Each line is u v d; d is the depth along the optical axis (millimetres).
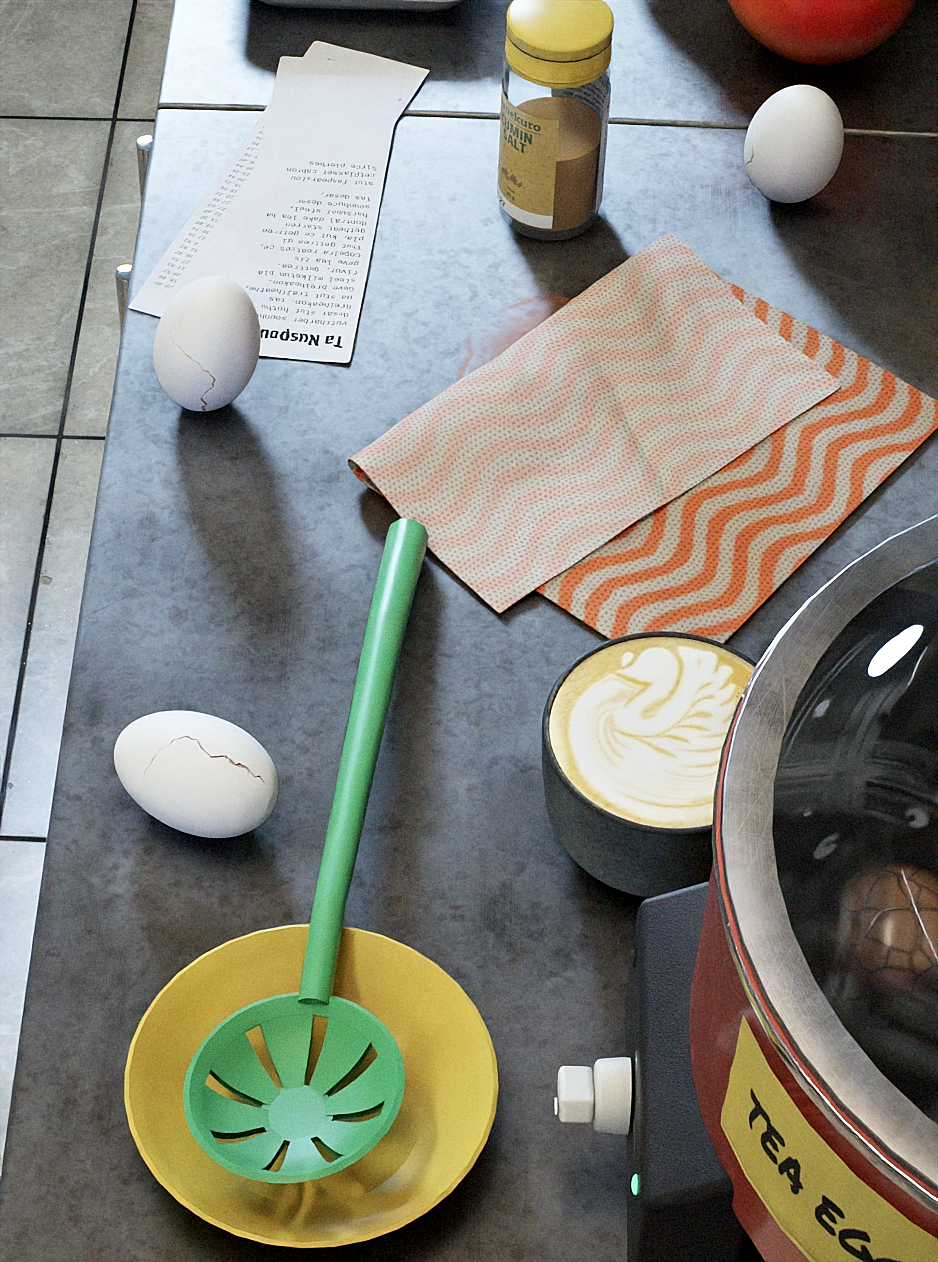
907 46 1258
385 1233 851
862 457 1091
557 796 930
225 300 1056
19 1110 900
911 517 1073
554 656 1026
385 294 1144
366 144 1201
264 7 1264
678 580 1048
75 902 952
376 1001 919
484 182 1190
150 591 1041
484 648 1027
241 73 1233
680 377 1113
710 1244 817
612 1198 885
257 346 1075
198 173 1190
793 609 1043
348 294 1142
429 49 1247
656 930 858
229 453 1086
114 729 999
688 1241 815
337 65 1236
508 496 1070
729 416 1101
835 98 1232
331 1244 848
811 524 1068
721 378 1115
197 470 1080
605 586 1045
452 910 954
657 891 938
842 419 1103
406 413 1102
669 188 1190
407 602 1015
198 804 942
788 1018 709
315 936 908
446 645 1028
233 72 1233
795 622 793
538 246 1165
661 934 856
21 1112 899
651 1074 826
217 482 1076
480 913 953
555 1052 919
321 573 1048
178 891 956
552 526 1062
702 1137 804
